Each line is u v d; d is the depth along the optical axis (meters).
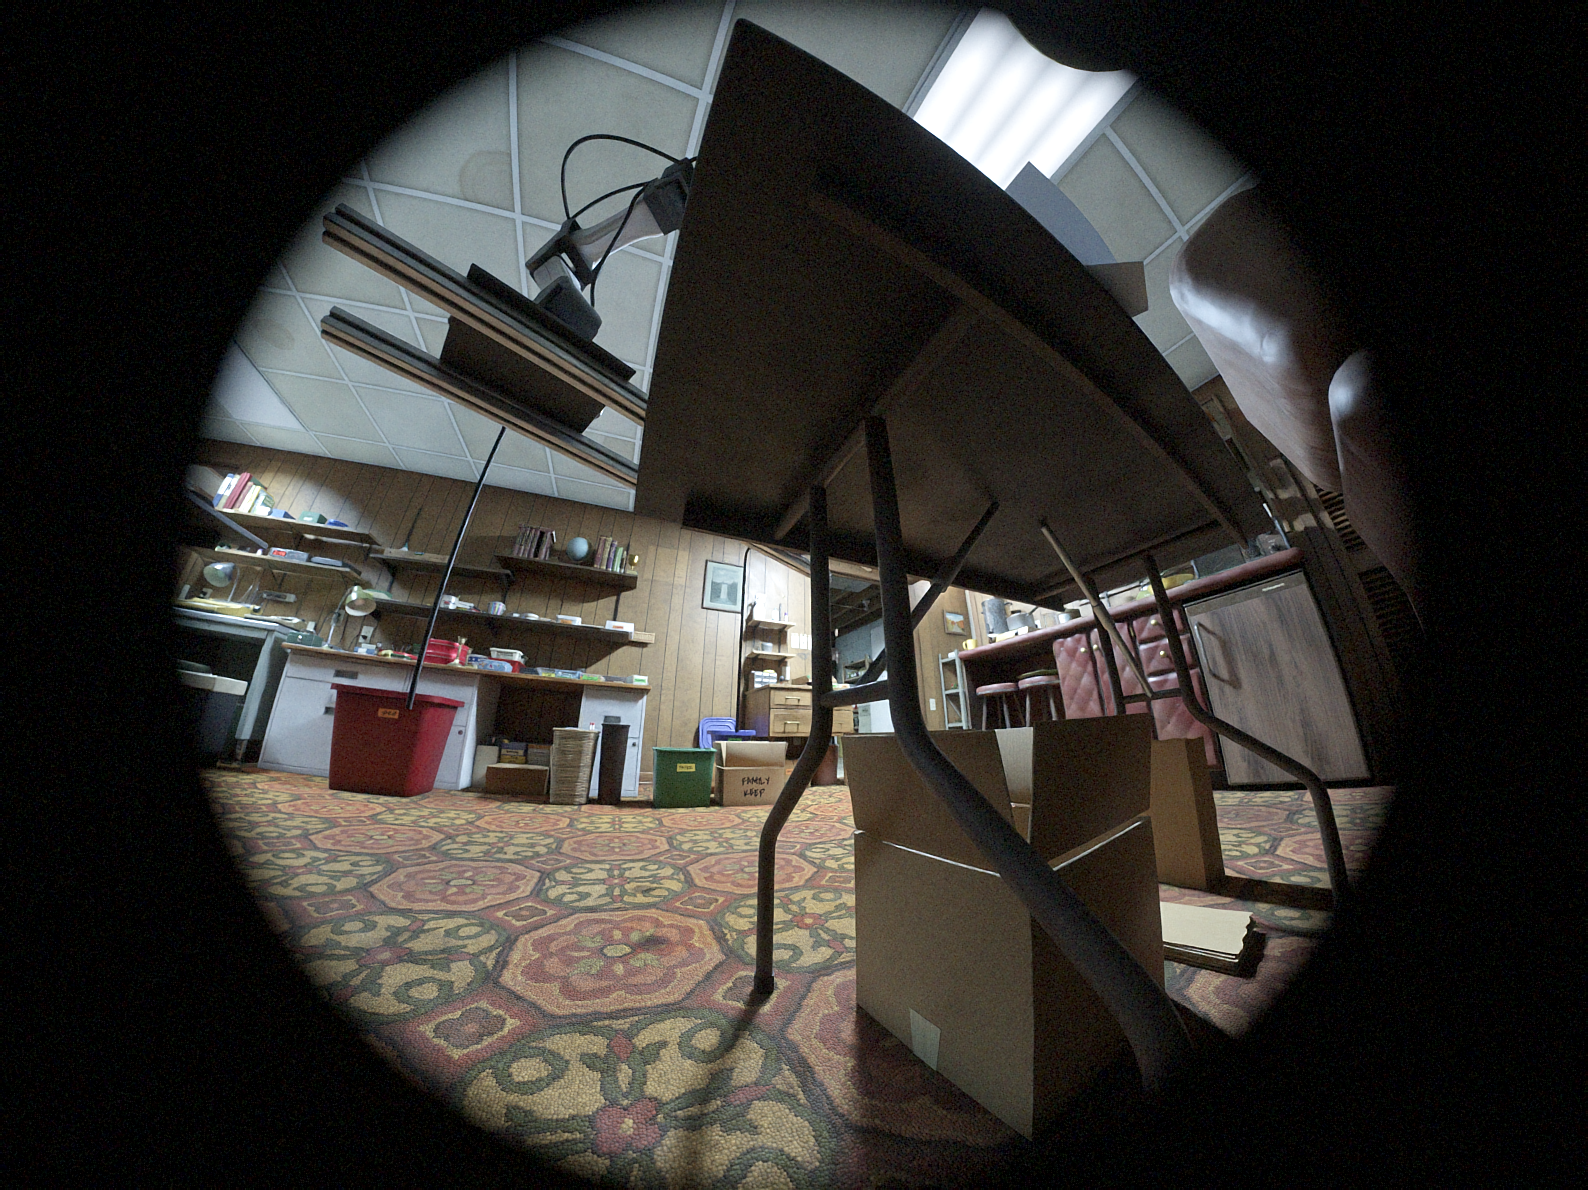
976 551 0.770
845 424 0.452
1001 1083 0.226
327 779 1.316
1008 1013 0.245
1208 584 1.361
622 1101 0.238
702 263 0.272
